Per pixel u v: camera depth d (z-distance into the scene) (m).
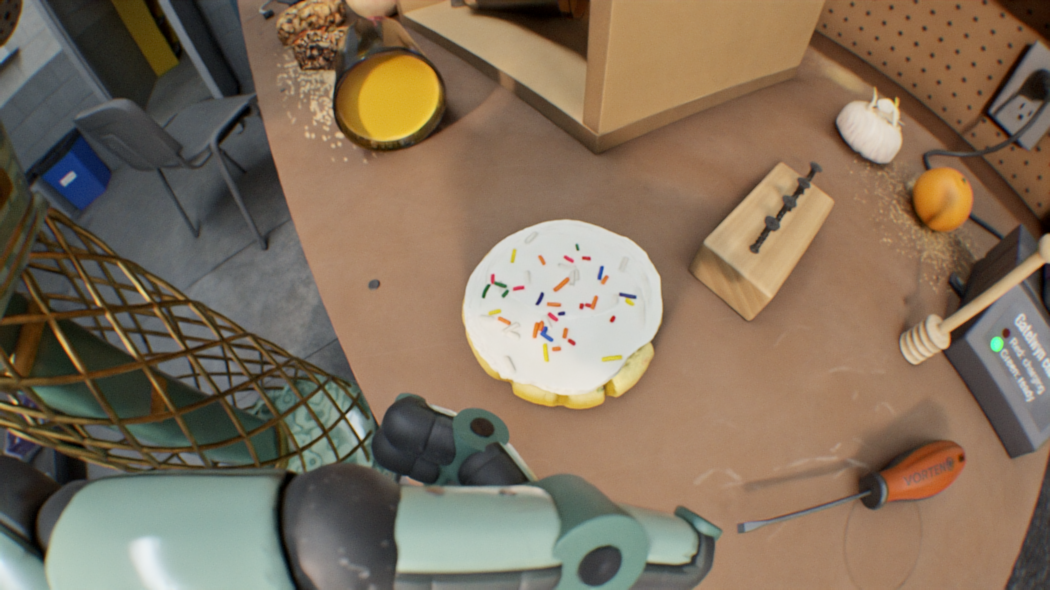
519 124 0.255
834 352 0.163
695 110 0.252
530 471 0.072
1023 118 0.166
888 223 0.202
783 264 0.159
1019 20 0.118
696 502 0.139
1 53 0.746
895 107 0.190
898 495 0.110
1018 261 0.114
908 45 0.267
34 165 1.434
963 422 0.133
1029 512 0.094
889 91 0.300
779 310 0.177
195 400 0.559
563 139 0.244
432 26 0.325
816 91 0.283
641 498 0.142
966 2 0.165
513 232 0.208
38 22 0.870
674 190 0.218
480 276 0.173
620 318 0.160
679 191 0.217
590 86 0.198
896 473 0.114
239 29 1.906
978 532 0.102
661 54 0.189
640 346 0.154
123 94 2.046
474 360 0.175
